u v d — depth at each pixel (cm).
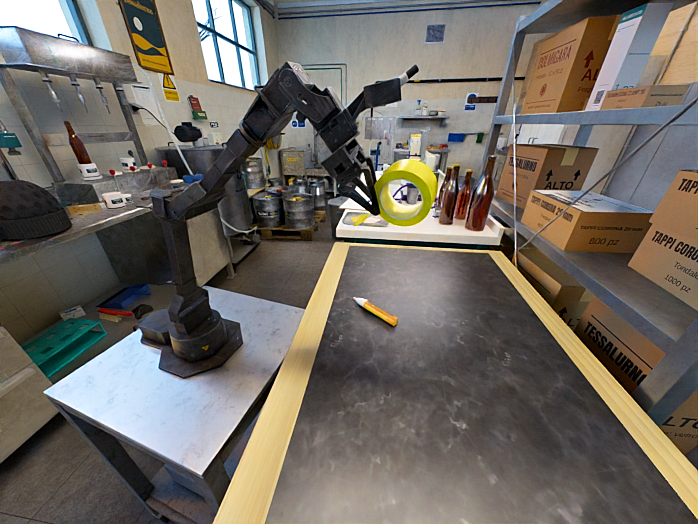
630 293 57.5
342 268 93.8
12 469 112.6
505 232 135.9
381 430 44.4
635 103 74.0
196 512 83.0
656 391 47.4
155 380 62.9
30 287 158.4
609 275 64.2
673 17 217.2
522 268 106.6
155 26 229.0
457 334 64.4
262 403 62.2
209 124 307.1
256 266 269.6
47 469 112.4
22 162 151.4
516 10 409.8
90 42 194.0
